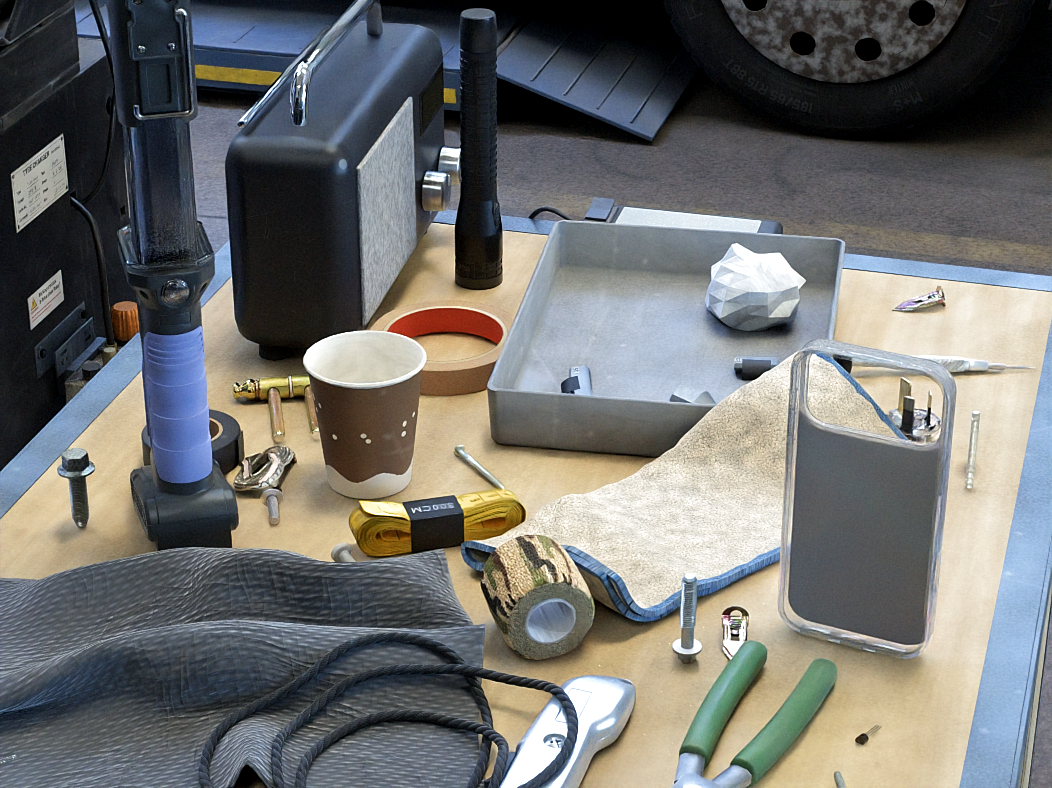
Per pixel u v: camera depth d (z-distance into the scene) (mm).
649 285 1597
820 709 1158
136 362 1501
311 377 1319
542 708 1160
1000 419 1430
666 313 1557
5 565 1281
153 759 1120
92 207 2457
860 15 3668
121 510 1334
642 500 1327
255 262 1458
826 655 1201
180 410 1240
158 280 1192
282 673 1150
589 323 1543
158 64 1143
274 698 1144
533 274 1526
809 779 1107
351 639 1160
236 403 1452
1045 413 1436
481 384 1463
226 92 4004
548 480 1364
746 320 1528
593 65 3931
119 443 1406
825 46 3709
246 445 1403
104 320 2412
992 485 1358
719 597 1251
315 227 1438
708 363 1491
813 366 1363
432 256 1651
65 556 1290
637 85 3918
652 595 1234
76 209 2418
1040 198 3577
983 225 3484
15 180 2278
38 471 1374
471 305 1530
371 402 1307
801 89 3763
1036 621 1227
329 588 1203
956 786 1102
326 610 1205
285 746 1121
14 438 2348
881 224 3488
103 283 2398
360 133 1454
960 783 1102
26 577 1270
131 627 1219
